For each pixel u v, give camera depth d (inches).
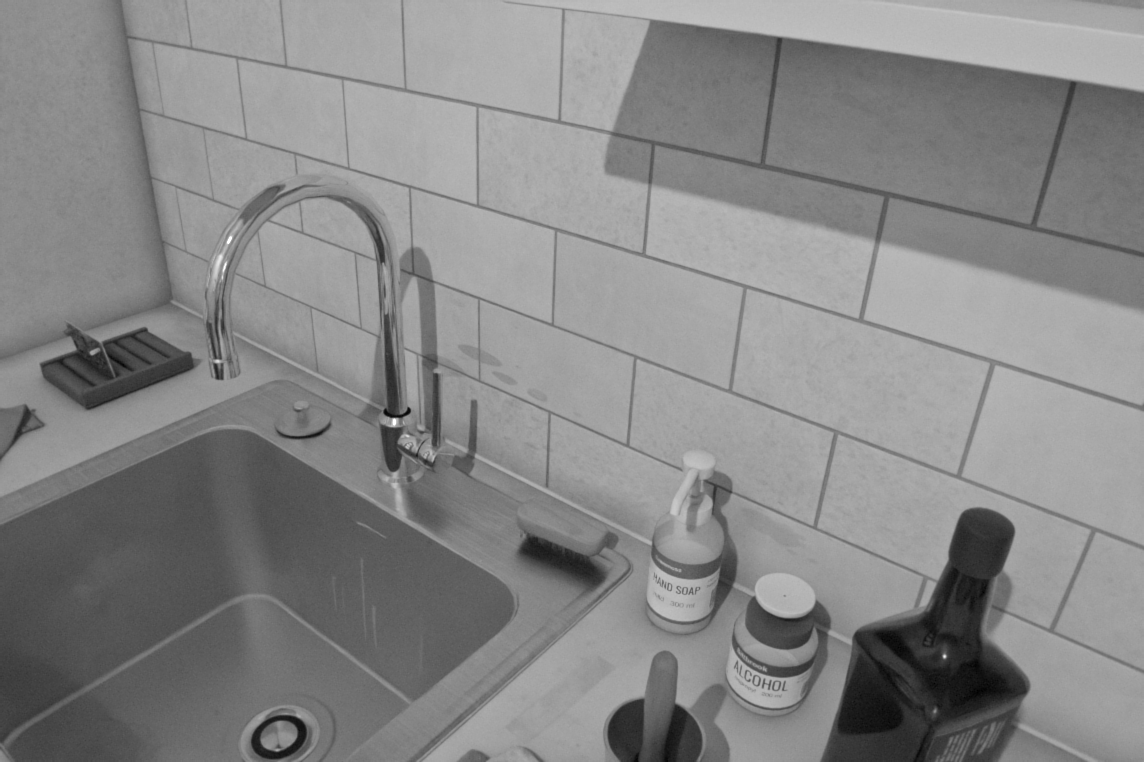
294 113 39.61
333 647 42.70
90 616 38.89
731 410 30.43
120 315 51.69
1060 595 25.32
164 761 36.44
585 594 32.35
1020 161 21.85
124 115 47.90
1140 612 23.98
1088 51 13.83
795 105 25.03
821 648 30.54
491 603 34.00
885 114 23.54
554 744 26.62
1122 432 22.63
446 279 37.21
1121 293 21.47
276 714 38.95
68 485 36.89
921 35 15.35
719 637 30.87
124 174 49.04
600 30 28.12
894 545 28.29
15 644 36.34
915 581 28.28
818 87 24.42
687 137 27.61
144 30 45.06
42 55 43.44
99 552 38.45
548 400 36.01
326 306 43.60
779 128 25.59
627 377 32.89
